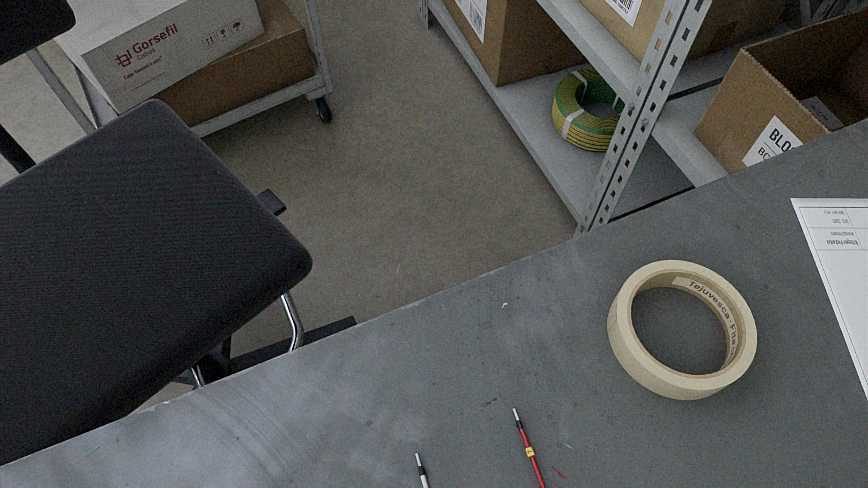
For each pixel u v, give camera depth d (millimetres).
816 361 387
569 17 1089
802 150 487
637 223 447
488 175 1540
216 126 1432
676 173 1395
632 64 1021
